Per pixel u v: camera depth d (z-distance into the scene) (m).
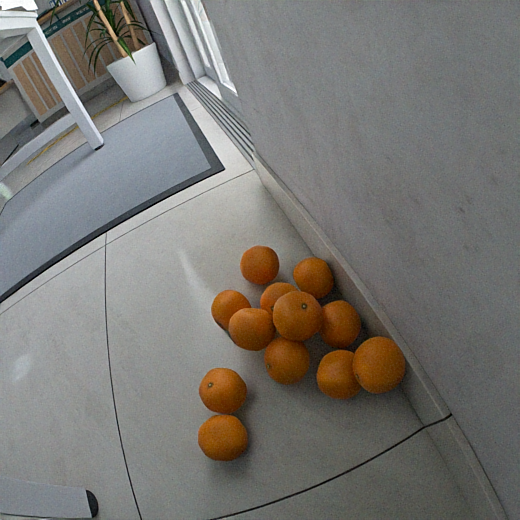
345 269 0.345
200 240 0.557
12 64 1.639
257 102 0.377
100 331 0.487
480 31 0.060
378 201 0.212
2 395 0.449
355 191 0.242
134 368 0.424
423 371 0.250
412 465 0.254
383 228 0.225
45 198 0.974
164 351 0.431
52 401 0.417
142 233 0.623
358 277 0.333
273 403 0.347
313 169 0.314
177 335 0.443
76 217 0.766
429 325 0.212
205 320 0.447
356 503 0.246
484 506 0.157
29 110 2.255
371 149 0.185
